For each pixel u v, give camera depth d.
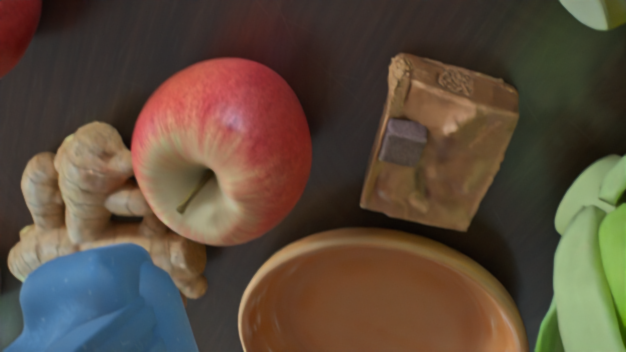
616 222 0.187
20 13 0.242
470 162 0.245
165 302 0.082
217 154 0.220
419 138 0.234
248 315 0.324
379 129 0.259
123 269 0.078
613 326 0.161
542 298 0.306
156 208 0.244
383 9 0.243
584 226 0.204
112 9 0.271
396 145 0.238
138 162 0.234
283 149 0.228
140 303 0.078
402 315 0.321
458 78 0.239
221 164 0.222
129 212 0.301
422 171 0.253
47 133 0.321
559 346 0.239
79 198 0.295
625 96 0.239
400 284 0.310
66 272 0.076
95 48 0.285
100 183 0.289
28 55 0.296
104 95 0.299
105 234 0.322
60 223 0.333
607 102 0.242
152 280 0.082
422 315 0.318
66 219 0.320
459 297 0.308
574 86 0.242
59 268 0.077
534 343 0.324
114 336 0.070
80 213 0.305
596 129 0.250
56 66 0.296
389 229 0.304
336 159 0.288
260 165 0.221
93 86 0.297
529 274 0.299
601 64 0.234
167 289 0.083
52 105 0.310
